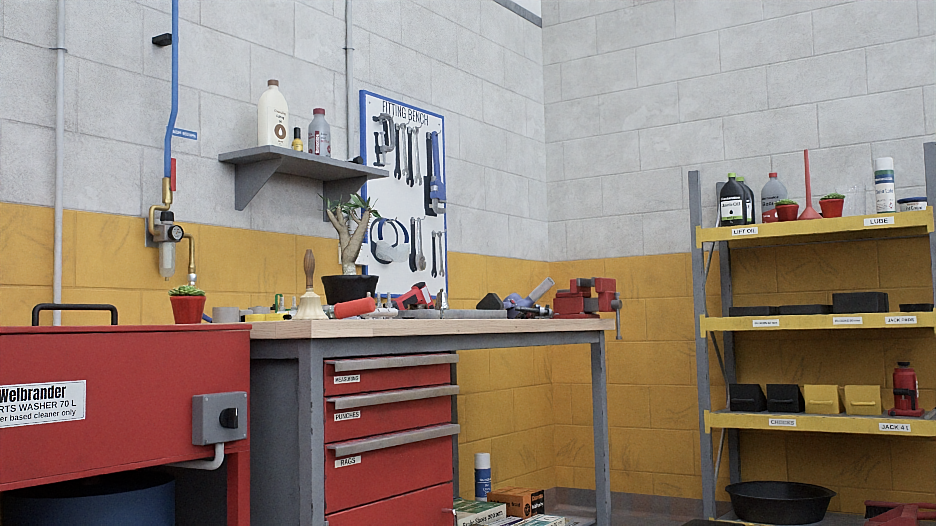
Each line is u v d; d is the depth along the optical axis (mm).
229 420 1832
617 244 4247
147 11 2520
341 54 3214
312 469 1928
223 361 1895
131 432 1697
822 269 3730
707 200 4017
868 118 3666
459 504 3096
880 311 3331
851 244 3673
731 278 3924
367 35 3348
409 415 2228
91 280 2317
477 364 3835
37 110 2223
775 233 3444
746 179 3926
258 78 2862
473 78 3962
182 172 2585
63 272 2253
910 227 3522
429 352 2417
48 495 1782
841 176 3710
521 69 4339
